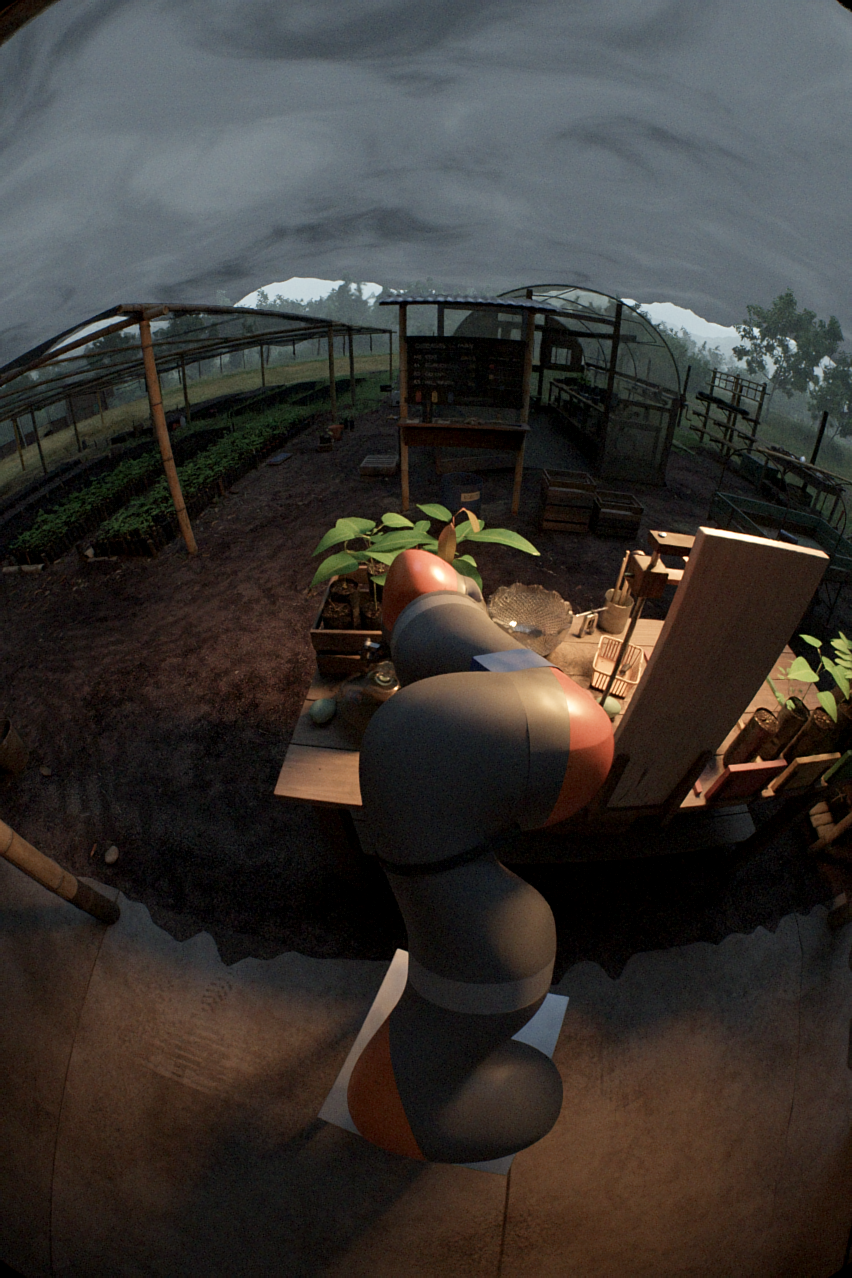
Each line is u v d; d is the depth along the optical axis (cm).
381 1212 45.1
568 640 133.4
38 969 89.0
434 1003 26.6
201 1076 78.2
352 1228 38.3
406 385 329.8
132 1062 74.3
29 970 86.7
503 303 241.8
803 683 115.1
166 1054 81.3
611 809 87.4
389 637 74.8
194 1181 42.0
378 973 118.4
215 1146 56.9
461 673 34.0
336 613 110.7
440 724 29.1
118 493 461.4
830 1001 75.5
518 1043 32.4
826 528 276.0
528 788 28.6
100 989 93.3
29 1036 63.5
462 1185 54.7
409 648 46.6
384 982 65.2
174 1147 51.5
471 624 45.6
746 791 84.4
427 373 318.8
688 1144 51.7
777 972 96.0
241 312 345.8
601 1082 81.2
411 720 29.5
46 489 556.6
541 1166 58.3
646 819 143.2
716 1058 76.9
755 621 52.3
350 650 112.2
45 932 103.1
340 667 116.4
